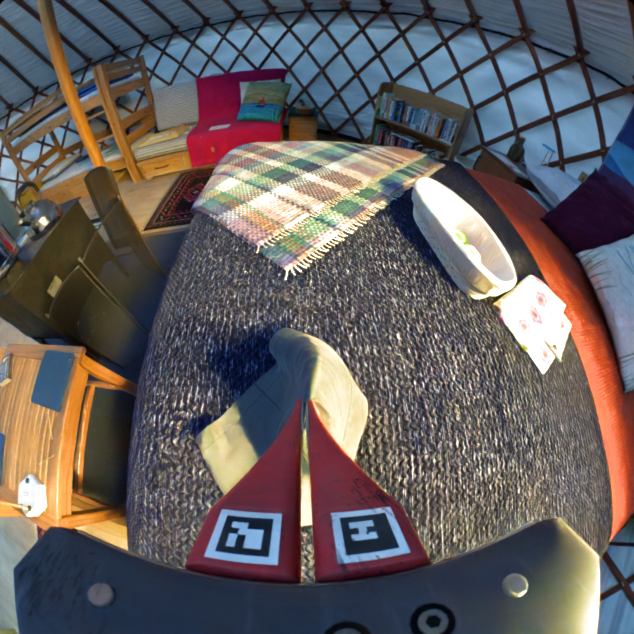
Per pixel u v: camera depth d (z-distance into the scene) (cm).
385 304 39.5
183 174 183.5
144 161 159.9
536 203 75.2
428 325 37.8
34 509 21.9
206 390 30.7
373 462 27.1
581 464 23.7
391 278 42.5
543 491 22.7
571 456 24.9
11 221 138.7
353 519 5.3
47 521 23.7
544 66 57.4
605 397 31.9
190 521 21.5
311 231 46.8
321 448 9.6
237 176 58.6
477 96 114.3
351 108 201.7
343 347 35.2
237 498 6.1
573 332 40.1
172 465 25.0
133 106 194.1
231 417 28.9
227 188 55.2
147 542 19.0
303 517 20.4
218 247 44.7
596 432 26.0
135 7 65.6
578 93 50.5
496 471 25.5
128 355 94.3
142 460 25.3
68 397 42.3
